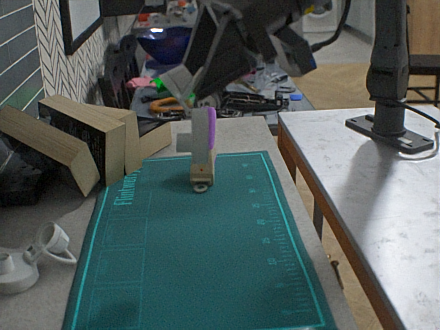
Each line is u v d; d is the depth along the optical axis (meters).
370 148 0.913
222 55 0.571
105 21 2.102
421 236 0.638
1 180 0.838
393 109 0.918
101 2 1.884
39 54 1.113
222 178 0.868
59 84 1.292
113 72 1.831
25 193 0.804
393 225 0.669
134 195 0.827
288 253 0.655
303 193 2.715
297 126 1.033
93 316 0.558
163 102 1.795
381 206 0.718
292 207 0.771
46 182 0.883
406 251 0.611
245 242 0.686
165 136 1.006
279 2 0.573
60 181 0.837
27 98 1.008
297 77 4.883
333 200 0.744
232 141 1.026
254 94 1.792
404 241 0.631
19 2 0.959
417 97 4.196
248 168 0.900
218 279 0.614
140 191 0.839
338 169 0.839
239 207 0.774
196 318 0.550
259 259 0.647
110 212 0.779
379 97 0.940
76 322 0.549
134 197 0.821
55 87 1.250
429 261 0.586
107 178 0.853
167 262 0.652
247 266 0.635
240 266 0.636
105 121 0.835
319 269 0.623
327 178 0.811
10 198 0.806
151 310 0.566
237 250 0.669
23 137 0.771
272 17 0.577
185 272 0.630
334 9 7.001
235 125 1.110
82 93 1.581
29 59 1.028
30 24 1.036
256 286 0.597
